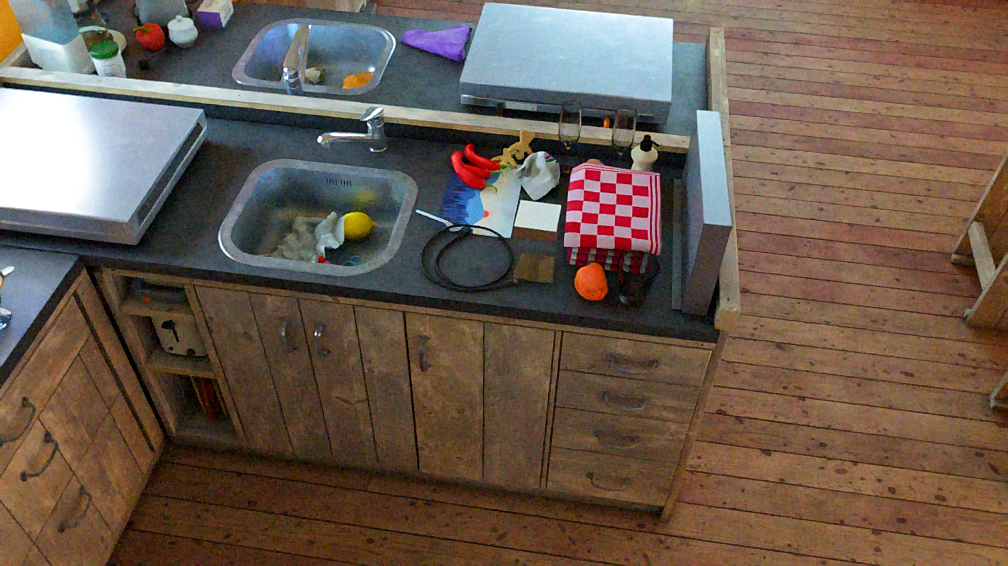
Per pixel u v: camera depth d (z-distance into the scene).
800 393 2.990
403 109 2.418
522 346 2.105
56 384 2.080
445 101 2.569
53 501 2.128
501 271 2.079
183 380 2.677
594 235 2.014
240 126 2.466
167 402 2.587
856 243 3.529
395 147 2.410
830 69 4.434
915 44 4.619
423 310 2.067
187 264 2.077
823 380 3.032
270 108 2.436
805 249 3.495
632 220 2.058
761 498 2.703
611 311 1.994
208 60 2.703
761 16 4.799
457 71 2.683
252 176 2.309
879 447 2.842
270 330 2.211
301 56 2.552
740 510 2.676
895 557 2.573
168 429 2.652
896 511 2.680
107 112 2.324
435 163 2.363
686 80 2.670
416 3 4.834
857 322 3.224
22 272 2.049
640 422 2.257
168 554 2.541
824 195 3.733
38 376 2.006
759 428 2.886
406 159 2.374
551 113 2.509
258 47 2.767
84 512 2.201
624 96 2.419
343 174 2.328
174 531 2.592
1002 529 2.643
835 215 3.643
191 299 2.172
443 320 2.080
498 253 2.122
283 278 2.050
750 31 4.683
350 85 2.844
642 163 2.197
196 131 2.364
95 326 2.219
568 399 2.234
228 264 2.080
